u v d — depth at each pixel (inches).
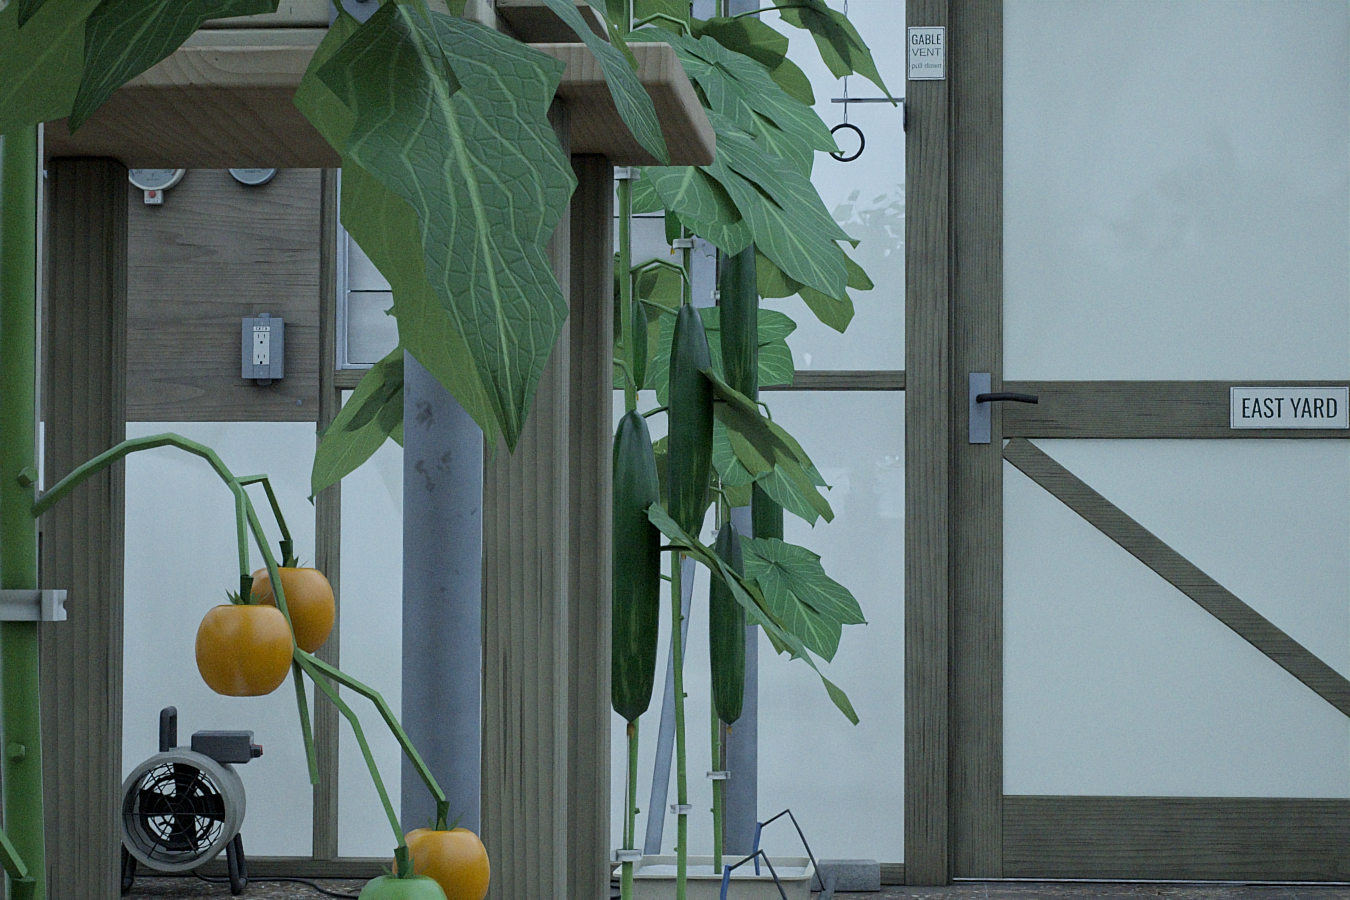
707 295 261.92
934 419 260.48
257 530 40.85
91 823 65.60
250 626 39.56
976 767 260.90
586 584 64.98
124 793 244.79
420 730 75.29
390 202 33.31
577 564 65.01
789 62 151.16
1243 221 262.05
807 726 264.02
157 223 265.54
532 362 28.21
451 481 75.48
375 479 267.78
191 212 265.35
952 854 259.84
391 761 266.70
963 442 262.06
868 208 265.37
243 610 39.68
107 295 66.05
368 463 267.88
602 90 57.05
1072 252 263.07
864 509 264.37
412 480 75.72
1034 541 262.36
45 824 65.68
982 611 261.37
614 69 32.88
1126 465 262.01
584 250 65.26
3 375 41.61
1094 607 261.75
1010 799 260.61
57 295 66.11
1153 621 261.32
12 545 41.42
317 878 263.22
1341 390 259.63
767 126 118.35
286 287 264.45
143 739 268.46
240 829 267.49
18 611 41.19
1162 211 262.62
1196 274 262.18
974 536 261.67
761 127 118.00
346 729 267.11
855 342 265.00
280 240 264.65
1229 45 262.73
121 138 63.53
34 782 41.30
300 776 267.26
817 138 120.50
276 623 39.79
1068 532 262.17
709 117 96.14
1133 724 261.11
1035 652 261.98
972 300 262.47
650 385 167.31
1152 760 260.86
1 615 41.24
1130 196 262.88
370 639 267.27
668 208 88.80
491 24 59.07
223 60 57.10
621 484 95.39
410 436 75.84
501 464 57.28
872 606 263.99
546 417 57.25
